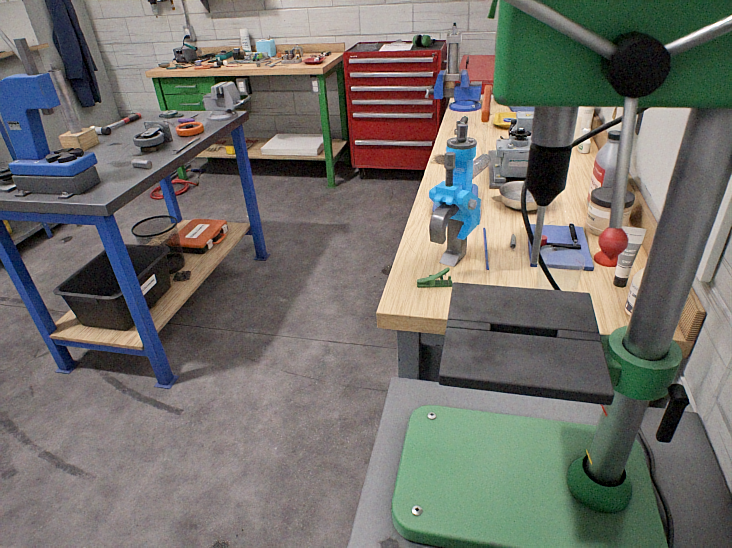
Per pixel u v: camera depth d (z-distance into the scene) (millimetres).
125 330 2165
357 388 2097
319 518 1619
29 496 1743
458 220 1152
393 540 720
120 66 4369
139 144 2077
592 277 1112
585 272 1130
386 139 3718
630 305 980
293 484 1730
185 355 2335
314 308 2590
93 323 2179
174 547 1563
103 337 2133
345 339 2368
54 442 1941
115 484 1767
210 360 2296
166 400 2099
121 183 1825
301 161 4458
